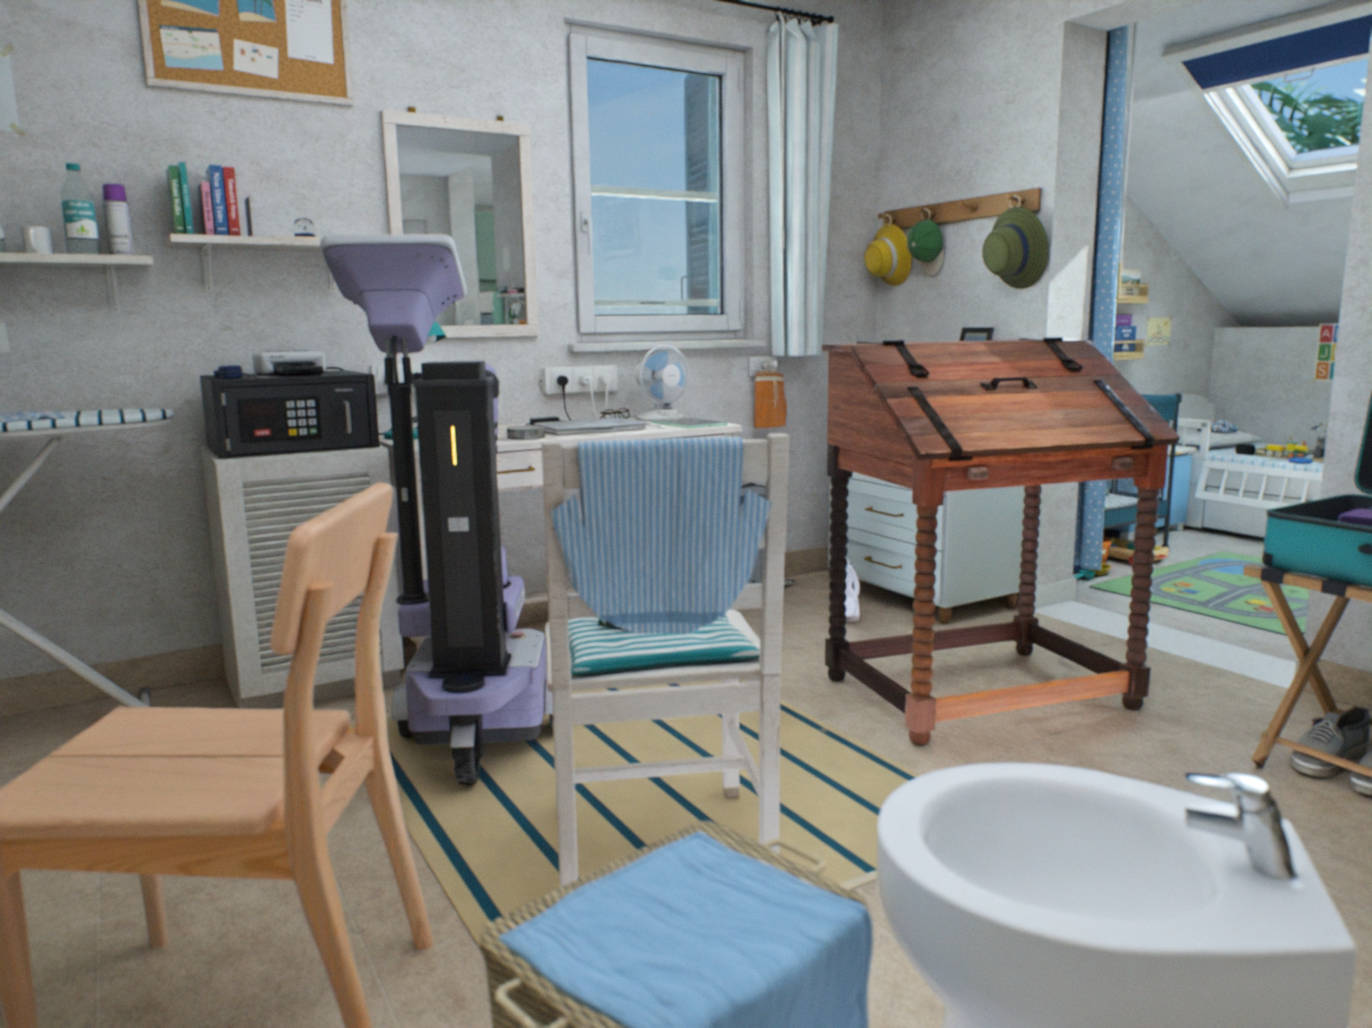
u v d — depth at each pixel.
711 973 1.094
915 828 1.269
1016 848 1.398
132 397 2.854
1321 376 5.123
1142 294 5.090
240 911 1.847
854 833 2.088
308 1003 1.592
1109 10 3.199
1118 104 3.472
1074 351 2.818
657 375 3.518
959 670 3.064
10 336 2.680
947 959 1.127
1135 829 1.336
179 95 2.798
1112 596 3.855
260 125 2.916
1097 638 3.352
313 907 1.361
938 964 1.141
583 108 3.464
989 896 1.117
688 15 3.583
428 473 2.268
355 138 3.059
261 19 2.862
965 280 3.808
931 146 3.884
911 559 3.598
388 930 1.782
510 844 2.063
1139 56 4.076
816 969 1.130
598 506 1.634
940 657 3.185
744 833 2.094
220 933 1.780
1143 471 2.589
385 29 3.055
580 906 1.226
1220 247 5.078
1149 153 4.629
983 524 3.527
